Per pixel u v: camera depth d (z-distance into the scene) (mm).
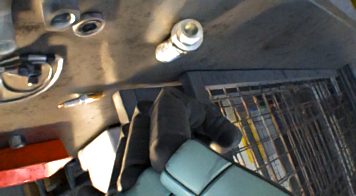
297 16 477
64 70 361
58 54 320
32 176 755
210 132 145
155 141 106
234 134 141
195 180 94
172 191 99
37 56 298
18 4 218
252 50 568
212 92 635
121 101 473
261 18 434
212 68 584
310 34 606
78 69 374
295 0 412
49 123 529
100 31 311
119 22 309
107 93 498
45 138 611
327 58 951
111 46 352
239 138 143
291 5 425
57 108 474
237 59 588
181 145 100
